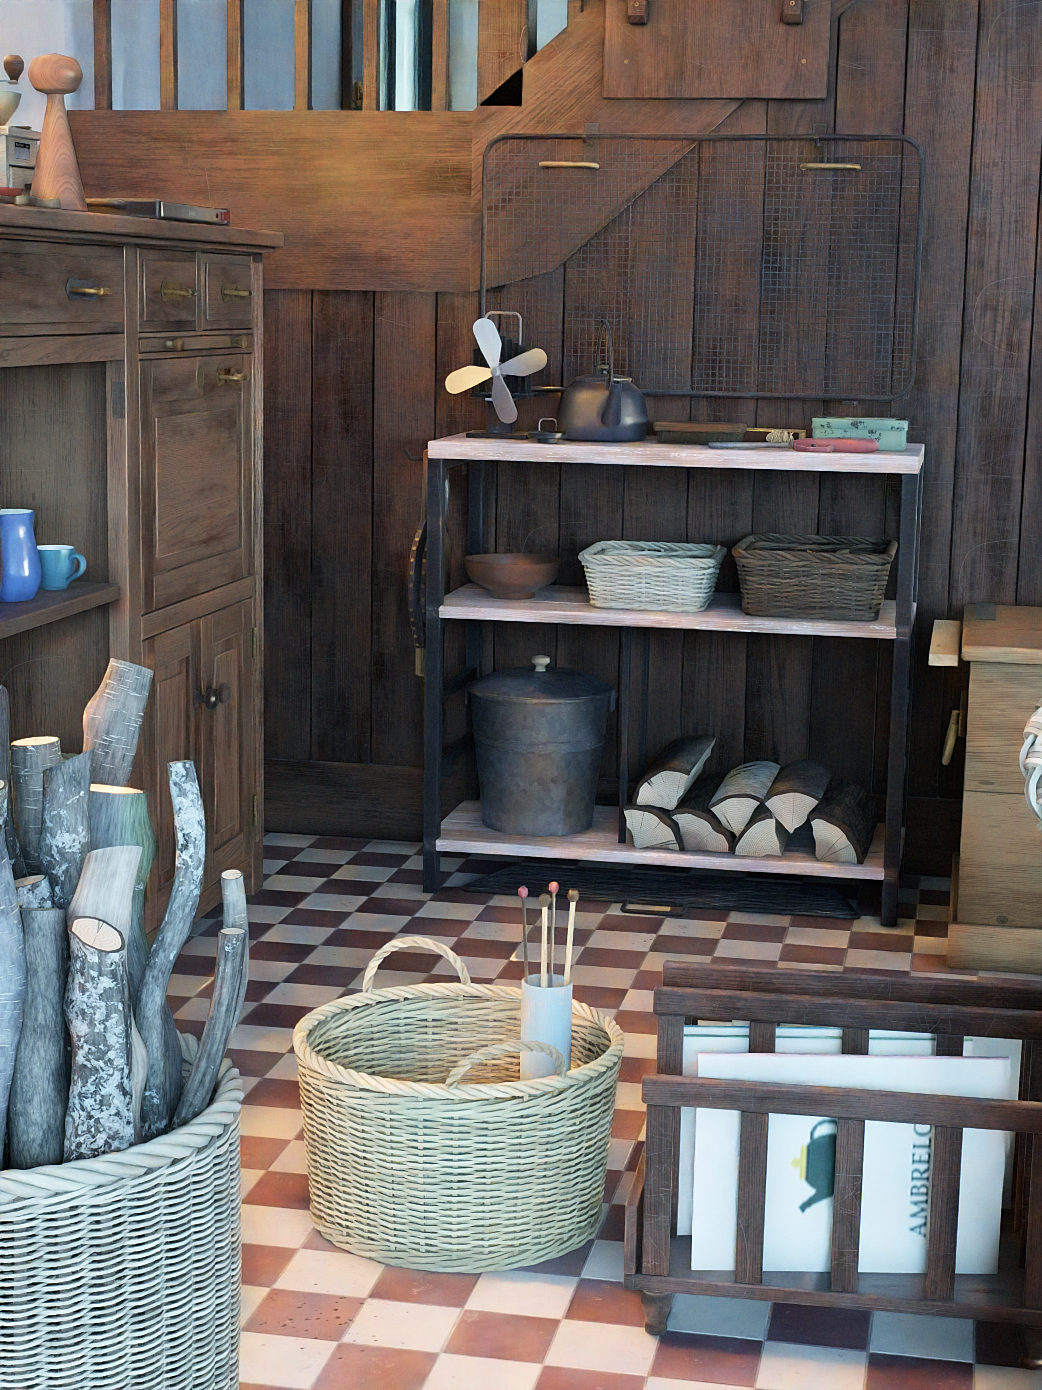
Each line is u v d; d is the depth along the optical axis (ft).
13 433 10.416
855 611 12.002
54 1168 5.479
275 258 13.336
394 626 13.609
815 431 12.081
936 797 13.129
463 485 13.379
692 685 13.306
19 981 5.660
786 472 12.988
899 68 12.493
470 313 13.199
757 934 11.915
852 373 12.582
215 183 13.332
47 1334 5.537
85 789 5.964
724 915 12.271
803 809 12.214
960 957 11.340
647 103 12.758
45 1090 5.746
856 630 11.886
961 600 12.912
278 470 13.590
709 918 12.206
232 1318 6.106
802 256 12.767
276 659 13.794
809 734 13.276
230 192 13.323
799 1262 7.233
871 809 12.835
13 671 10.615
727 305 12.896
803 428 12.927
